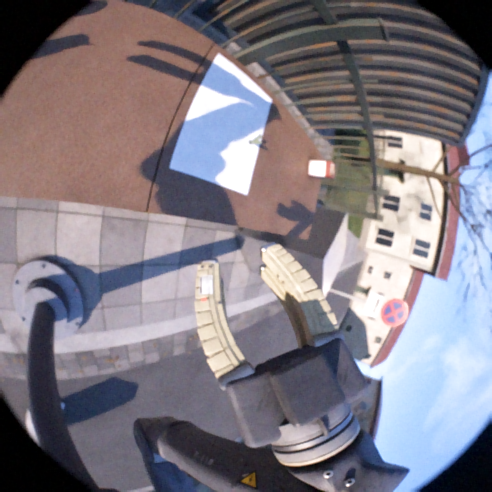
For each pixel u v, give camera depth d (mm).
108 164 265
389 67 686
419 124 1153
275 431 66
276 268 163
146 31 148
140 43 165
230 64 373
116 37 107
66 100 124
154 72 242
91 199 258
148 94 263
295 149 775
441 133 1003
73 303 659
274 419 72
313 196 1060
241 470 65
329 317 124
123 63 174
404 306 1799
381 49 533
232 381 91
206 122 408
